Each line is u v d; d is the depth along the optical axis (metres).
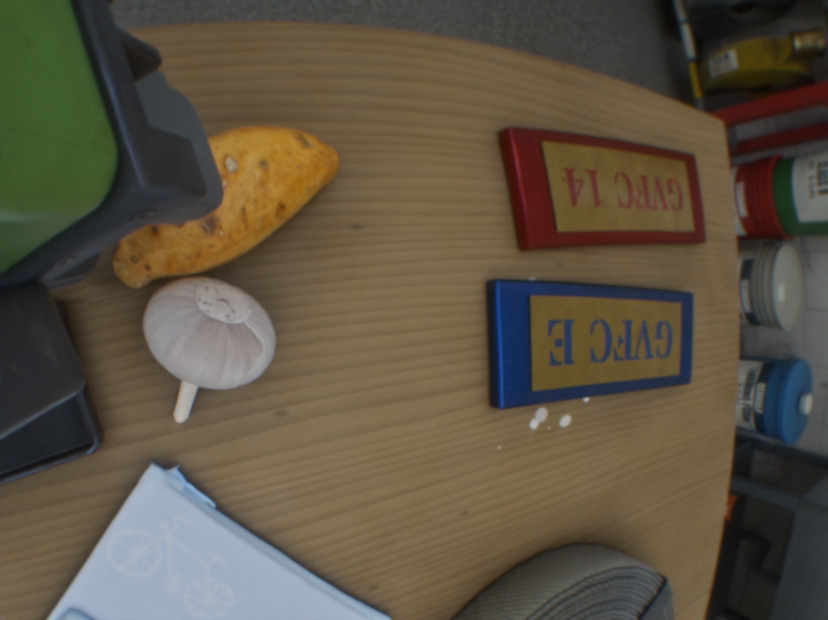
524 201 0.253
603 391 0.312
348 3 0.838
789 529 1.557
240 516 0.252
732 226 0.353
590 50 1.089
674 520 0.409
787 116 1.089
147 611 0.235
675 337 0.329
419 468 0.285
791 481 1.520
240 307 0.189
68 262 0.067
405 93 0.222
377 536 0.286
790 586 1.158
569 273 0.292
